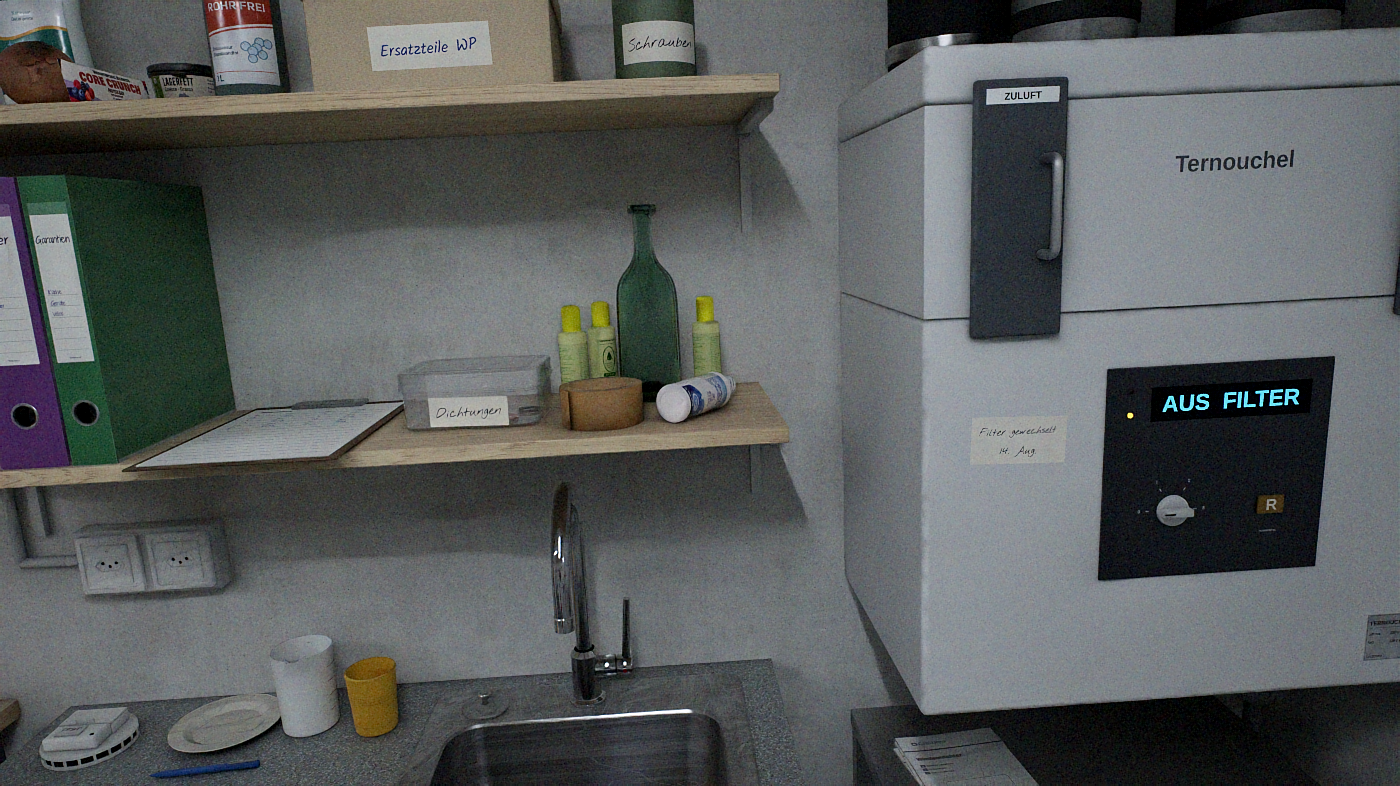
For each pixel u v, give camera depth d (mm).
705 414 1093
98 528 1274
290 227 1227
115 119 910
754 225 1258
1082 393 894
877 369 1067
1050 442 902
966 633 940
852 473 1244
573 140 1223
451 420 1070
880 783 1199
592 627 1366
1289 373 898
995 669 950
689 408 1041
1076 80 833
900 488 992
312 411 1213
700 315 1189
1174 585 941
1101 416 900
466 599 1347
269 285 1241
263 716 1279
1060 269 855
